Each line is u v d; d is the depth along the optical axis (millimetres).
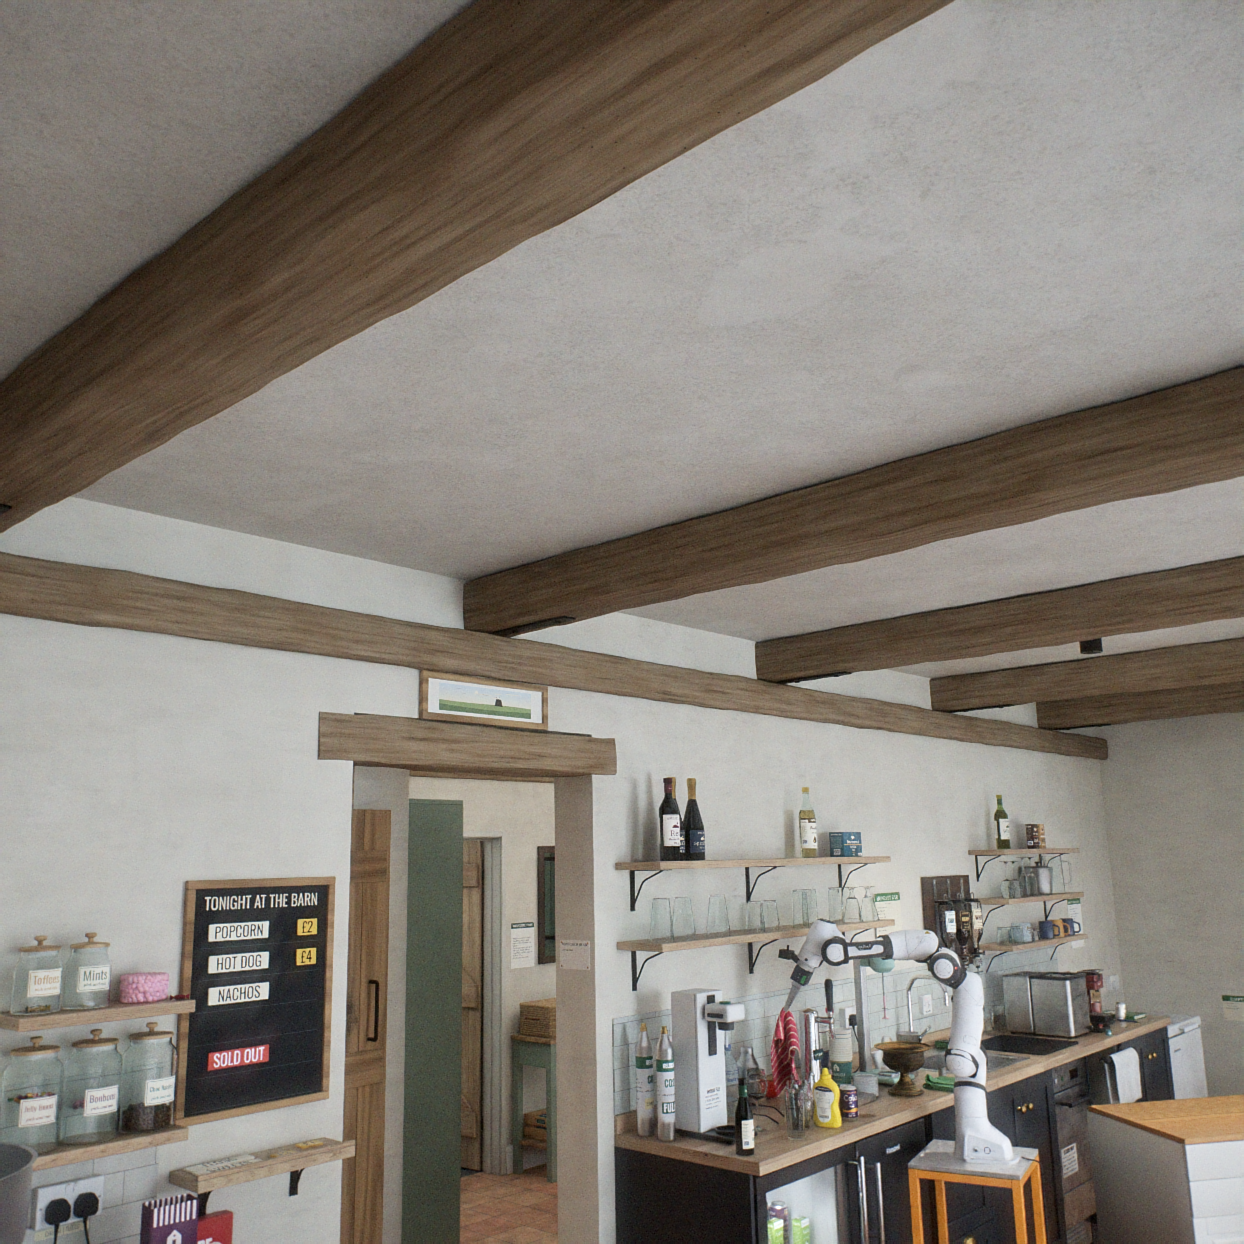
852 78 1378
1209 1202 4168
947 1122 4402
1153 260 1820
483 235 1382
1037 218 1692
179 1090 2809
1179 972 7278
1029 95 1416
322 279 1476
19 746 2676
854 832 5060
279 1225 2970
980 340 2092
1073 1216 5137
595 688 4088
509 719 3821
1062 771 7291
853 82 1385
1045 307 1970
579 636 4150
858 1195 3931
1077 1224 5268
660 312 1958
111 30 1273
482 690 3752
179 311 1630
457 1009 5169
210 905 2949
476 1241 5616
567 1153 3928
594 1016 3928
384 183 1309
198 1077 2859
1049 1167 5007
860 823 5388
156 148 1483
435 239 1386
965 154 1533
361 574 3475
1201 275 1871
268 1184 2964
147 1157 2742
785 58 1088
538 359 2131
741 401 2348
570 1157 3916
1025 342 2104
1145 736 7614
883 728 5567
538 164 1243
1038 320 2018
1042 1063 5049
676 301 1921
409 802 5145
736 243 1743
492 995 7035
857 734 5490
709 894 4478
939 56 1343
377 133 1319
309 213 1408
